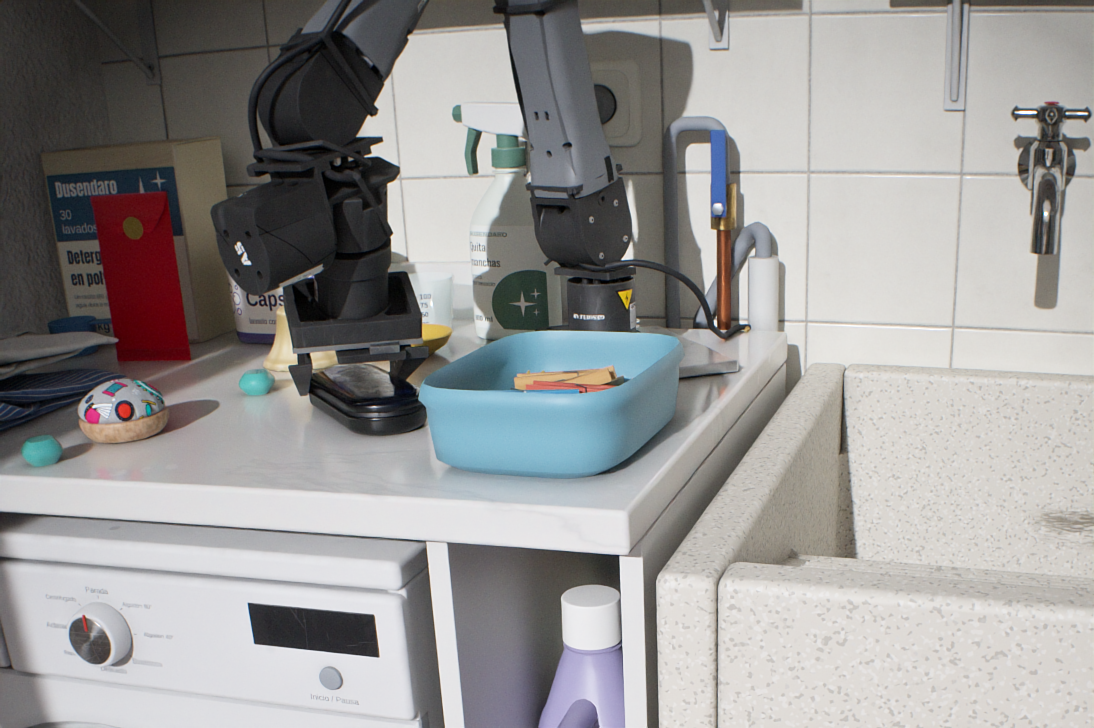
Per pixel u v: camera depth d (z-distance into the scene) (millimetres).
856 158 1230
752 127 1247
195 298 1343
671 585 804
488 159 1343
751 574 798
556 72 1000
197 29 1376
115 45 1414
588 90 1025
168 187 1294
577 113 1023
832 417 1240
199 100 1413
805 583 782
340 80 859
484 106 1197
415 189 1383
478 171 1248
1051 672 750
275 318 1313
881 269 1269
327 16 858
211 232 1359
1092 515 1265
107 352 1349
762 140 1250
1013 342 1259
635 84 1255
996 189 1202
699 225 1306
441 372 900
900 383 1271
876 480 1321
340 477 884
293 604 919
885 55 1180
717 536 861
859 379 1282
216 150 1350
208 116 1418
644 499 825
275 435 995
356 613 904
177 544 941
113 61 1423
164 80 1415
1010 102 1164
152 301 1263
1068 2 1110
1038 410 1239
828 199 1255
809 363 1333
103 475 921
